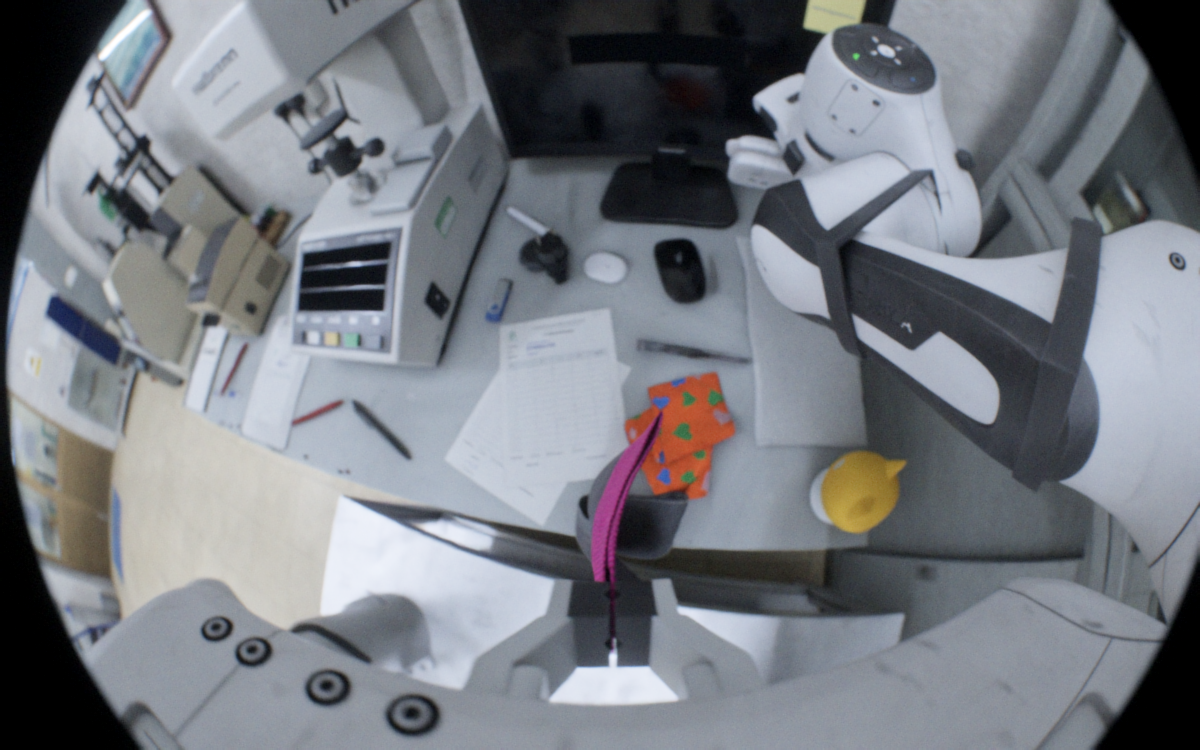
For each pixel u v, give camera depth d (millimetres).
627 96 384
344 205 385
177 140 376
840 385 411
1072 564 156
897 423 686
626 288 489
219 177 567
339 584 498
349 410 453
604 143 459
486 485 405
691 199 529
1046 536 228
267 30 110
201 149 449
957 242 166
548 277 506
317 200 670
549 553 824
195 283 398
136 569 787
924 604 431
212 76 114
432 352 434
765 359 432
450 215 432
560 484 401
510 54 331
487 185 518
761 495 380
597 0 266
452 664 448
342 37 189
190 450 1145
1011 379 67
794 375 422
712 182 542
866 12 209
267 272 520
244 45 107
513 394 444
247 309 481
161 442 1182
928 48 279
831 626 433
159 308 446
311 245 373
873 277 127
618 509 113
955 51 257
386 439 423
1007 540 304
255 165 571
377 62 297
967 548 389
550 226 542
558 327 473
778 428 400
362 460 424
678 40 304
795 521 365
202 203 524
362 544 529
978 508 390
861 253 135
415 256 376
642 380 440
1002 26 161
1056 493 231
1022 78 214
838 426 393
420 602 490
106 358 705
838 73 147
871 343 151
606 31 302
